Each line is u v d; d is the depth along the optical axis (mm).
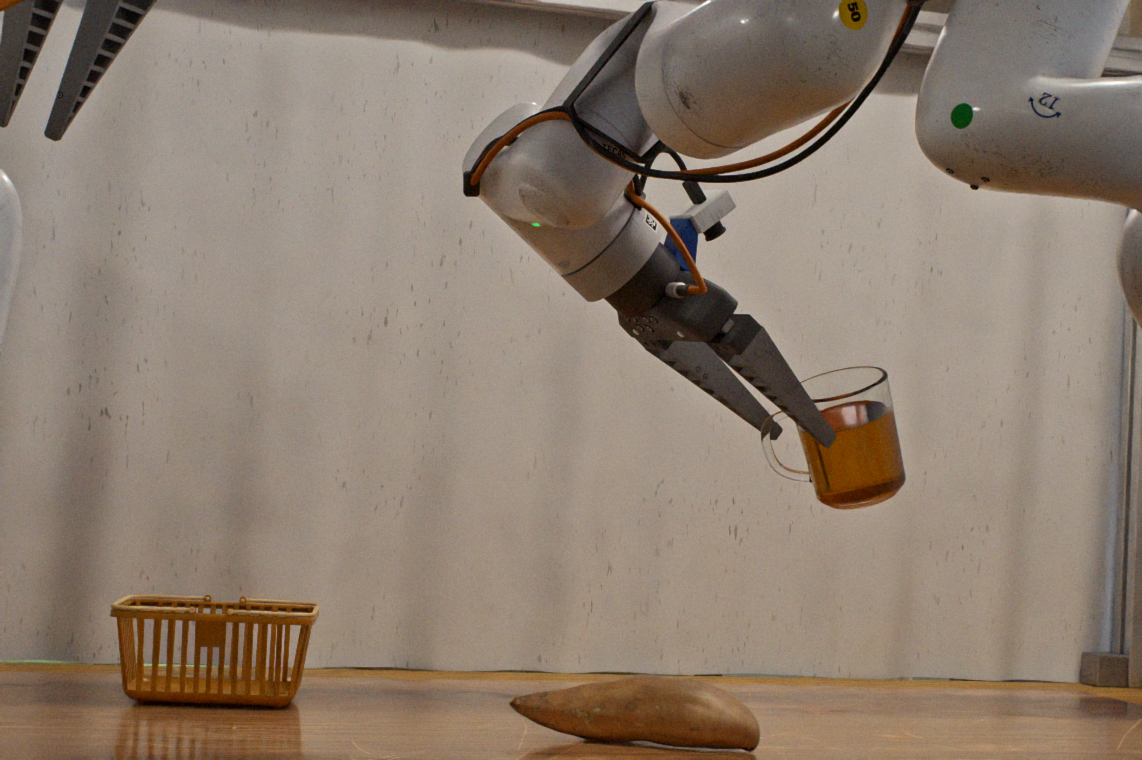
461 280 2131
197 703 1723
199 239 2060
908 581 2281
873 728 1782
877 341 2264
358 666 2102
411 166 2121
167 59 2047
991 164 1008
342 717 1679
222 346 2066
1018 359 2309
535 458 2161
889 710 1925
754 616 2237
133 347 2029
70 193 2029
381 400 2109
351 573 2099
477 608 2119
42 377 2017
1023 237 2315
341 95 2101
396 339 2115
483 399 2128
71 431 2026
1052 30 1017
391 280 2113
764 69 1077
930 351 2295
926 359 2292
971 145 1005
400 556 2119
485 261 2135
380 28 2114
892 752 1632
